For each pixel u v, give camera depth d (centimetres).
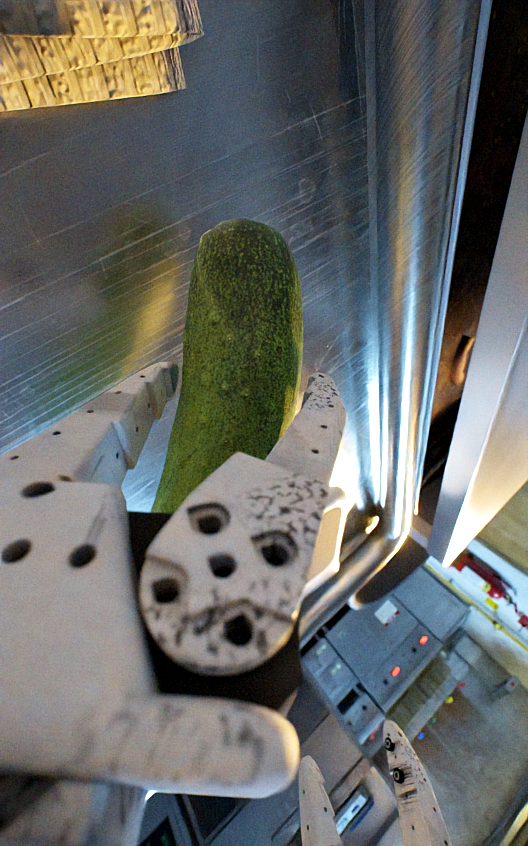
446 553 46.9
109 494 5.1
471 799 304.9
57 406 14.4
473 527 47.4
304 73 13.7
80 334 13.5
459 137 14.9
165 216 13.3
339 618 402.0
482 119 33.8
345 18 13.5
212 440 10.1
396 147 15.2
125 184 12.0
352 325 22.9
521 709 334.7
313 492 5.4
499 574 264.6
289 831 118.6
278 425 10.5
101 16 8.6
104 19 8.7
